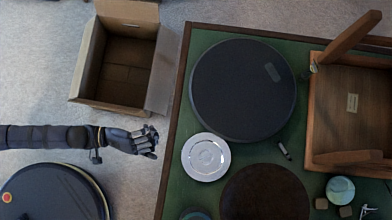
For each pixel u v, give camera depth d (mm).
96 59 1847
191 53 1185
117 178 1834
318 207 995
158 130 1842
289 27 1809
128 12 1647
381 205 975
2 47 2112
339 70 1061
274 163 1067
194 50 1185
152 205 1774
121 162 1847
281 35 1136
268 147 1080
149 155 1030
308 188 1032
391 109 1005
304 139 1062
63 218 1586
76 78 1755
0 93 2056
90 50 1727
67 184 1613
